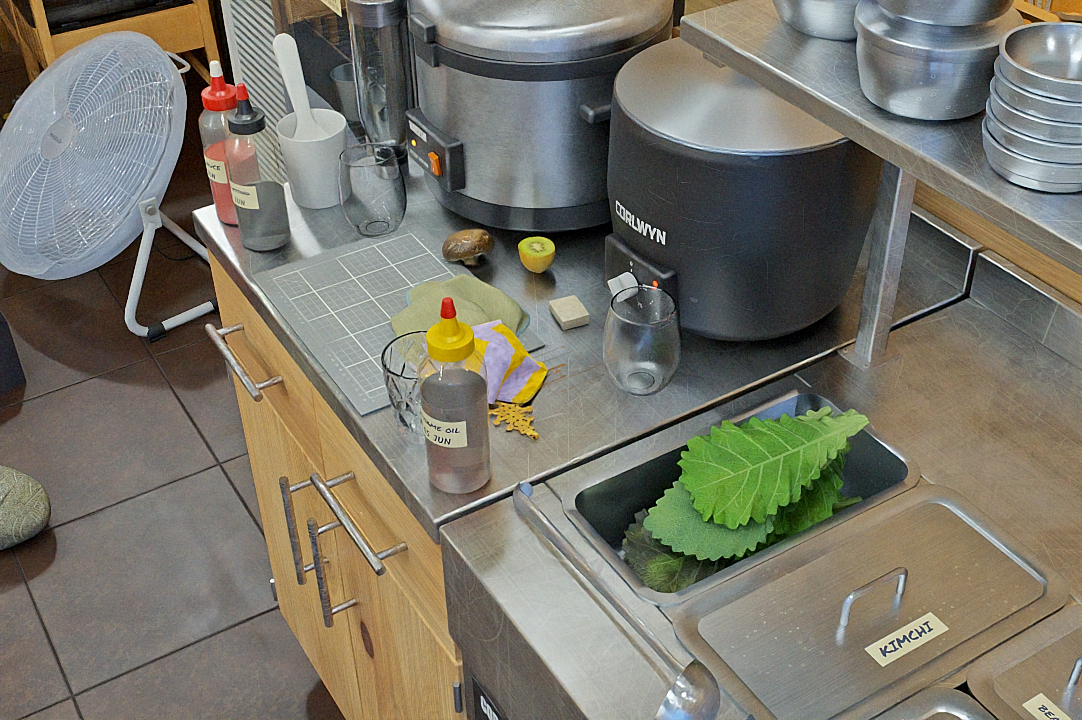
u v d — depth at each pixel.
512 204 1.588
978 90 0.902
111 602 2.309
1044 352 1.432
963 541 1.211
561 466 1.305
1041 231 0.821
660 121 1.318
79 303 3.024
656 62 1.411
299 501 1.762
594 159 1.559
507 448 1.326
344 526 1.412
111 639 2.243
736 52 1.025
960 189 0.868
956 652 1.106
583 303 1.520
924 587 1.168
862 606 1.153
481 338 1.445
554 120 1.516
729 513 1.233
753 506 1.228
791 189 1.296
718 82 1.344
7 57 4.065
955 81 0.891
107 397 2.754
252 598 2.310
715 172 1.292
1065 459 1.298
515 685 1.201
